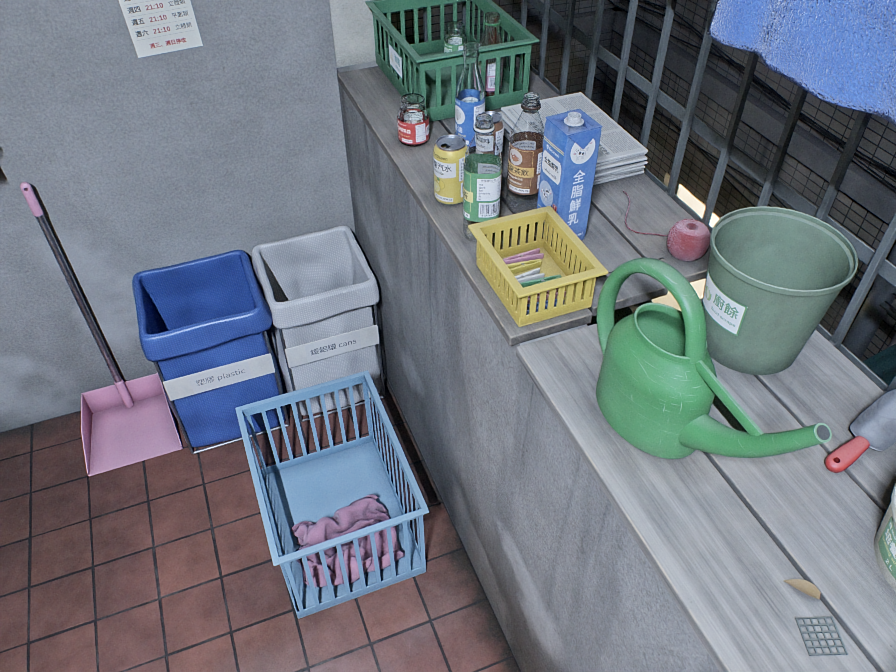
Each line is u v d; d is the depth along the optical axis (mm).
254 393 2102
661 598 913
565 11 4926
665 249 1286
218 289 2145
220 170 1940
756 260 1116
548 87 1740
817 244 1051
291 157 1992
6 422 2217
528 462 1261
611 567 1038
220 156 1914
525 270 1238
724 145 1265
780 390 1048
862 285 1067
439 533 1976
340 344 2089
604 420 1010
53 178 1790
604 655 1159
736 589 832
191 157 1886
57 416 2274
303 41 1798
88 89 1686
